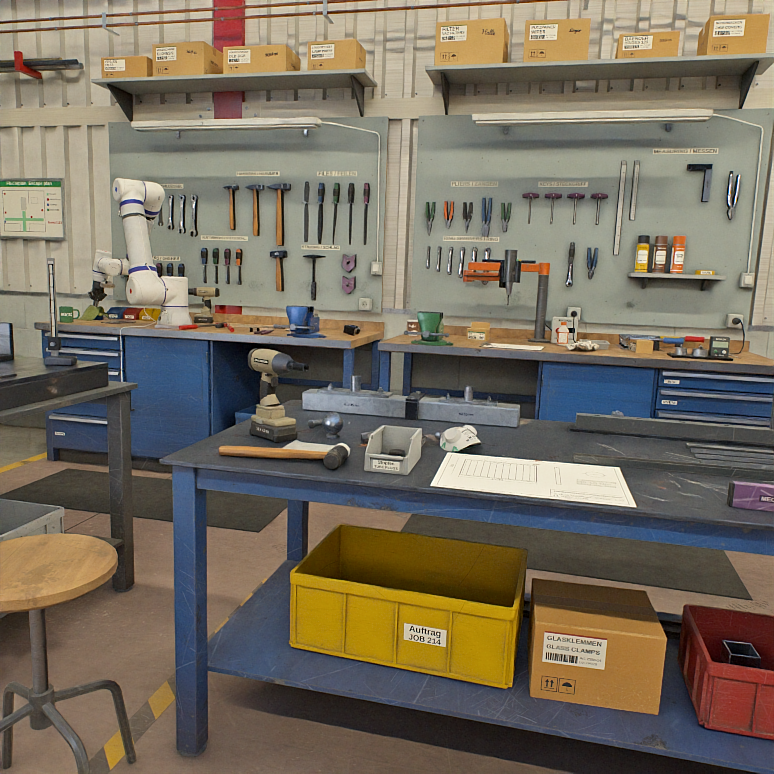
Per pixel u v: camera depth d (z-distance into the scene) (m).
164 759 1.695
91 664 2.089
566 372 3.400
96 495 3.625
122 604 2.470
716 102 3.709
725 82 3.716
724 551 3.177
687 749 1.482
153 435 4.029
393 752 1.749
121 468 2.482
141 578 2.684
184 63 4.123
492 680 1.678
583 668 1.613
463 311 4.193
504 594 2.034
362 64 4.029
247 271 4.495
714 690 1.523
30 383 2.043
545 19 3.871
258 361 1.788
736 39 3.421
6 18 4.664
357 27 4.142
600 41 3.821
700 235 3.810
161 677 2.036
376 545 2.126
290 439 1.792
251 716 1.871
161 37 4.434
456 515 1.455
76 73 4.636
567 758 1.750
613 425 2.001
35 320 4.973
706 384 3.254
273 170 4.348
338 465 1.528
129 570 2.573
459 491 1.416
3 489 3.688
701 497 1.433
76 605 2.451
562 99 3.892
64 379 2.188
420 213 4.165
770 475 1.576
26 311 4.980
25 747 1.719
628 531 1.373
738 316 3.775
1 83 4.785
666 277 3.784
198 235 4.540
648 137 3.798
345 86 4.147
